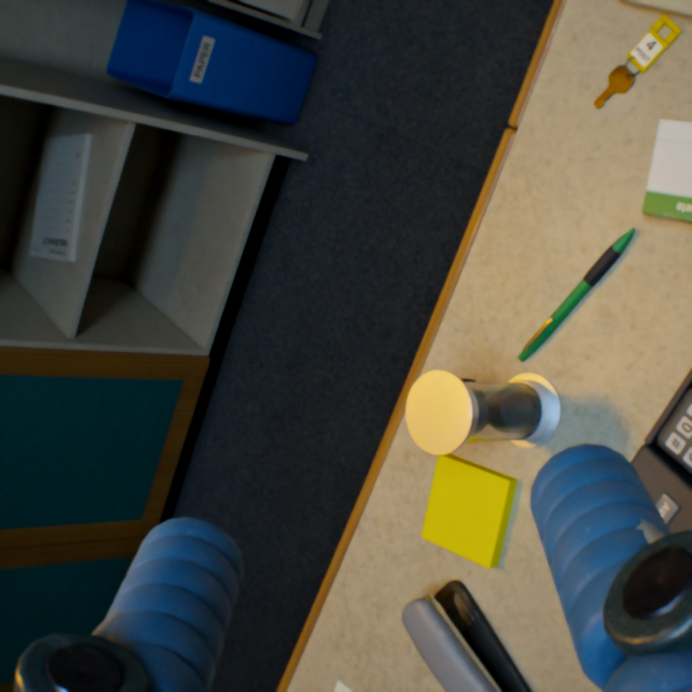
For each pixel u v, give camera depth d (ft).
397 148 5.990
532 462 2.260
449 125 5.668
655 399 2.020
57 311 6.250
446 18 5.722
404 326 5.865
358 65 6.306
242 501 6.997
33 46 6.360
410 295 5.841
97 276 7.614
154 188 7.530
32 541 6.498
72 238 6.060
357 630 2.673
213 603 0.369
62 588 6.898
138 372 6.460
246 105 6.372
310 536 6.409
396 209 5.969
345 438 6.204
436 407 2.019
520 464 2.287
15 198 6.806
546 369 2.247
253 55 6.222
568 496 0.360
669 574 0.270
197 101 6.100
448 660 2.177
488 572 2.336
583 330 2.174
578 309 2.187
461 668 2.156
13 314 6.156
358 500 2.700
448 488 2.404
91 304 6.918
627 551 0.309
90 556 6.951
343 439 6.217
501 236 2.370
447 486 2.407
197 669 0.333
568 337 2.204
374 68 6.187
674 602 0.258
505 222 2.362
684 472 1.896
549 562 0.355
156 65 6.888
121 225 7.561
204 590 0.370
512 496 2.285
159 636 0.331
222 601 0.378
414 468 2.547
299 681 2.851
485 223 2.410
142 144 7.332
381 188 6.079
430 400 2.032
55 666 0.291
